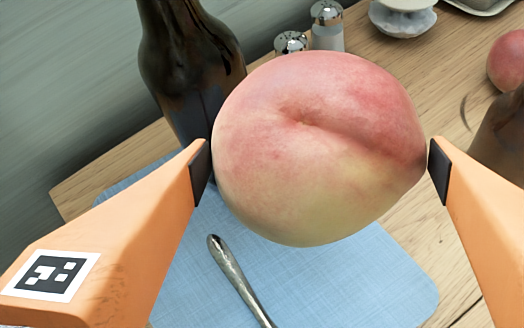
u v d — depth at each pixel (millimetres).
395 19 483
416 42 510
